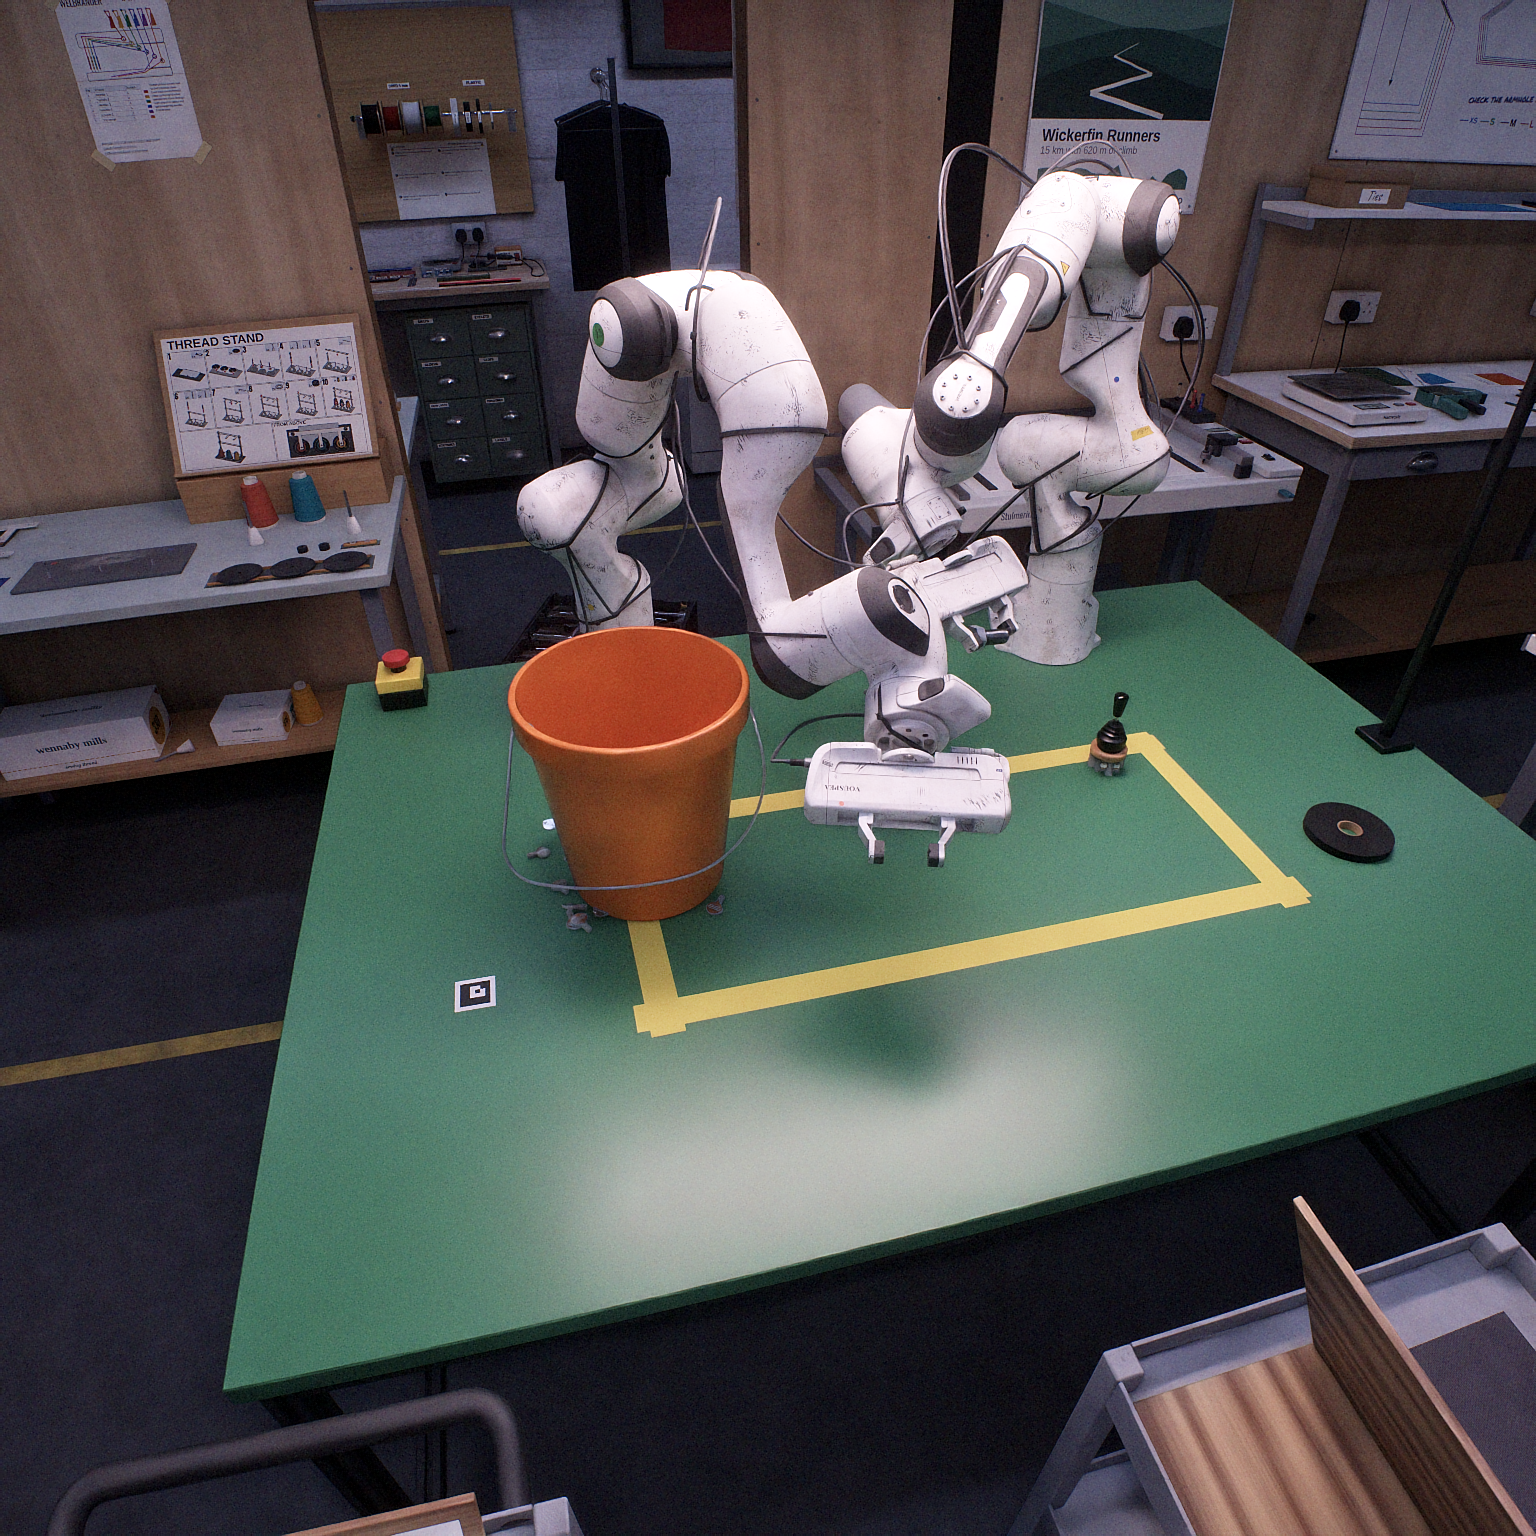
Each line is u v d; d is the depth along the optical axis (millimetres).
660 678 1190
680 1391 1471
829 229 2328
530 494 1254
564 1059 998
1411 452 2428
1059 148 2330
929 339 2548
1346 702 1529
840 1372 1492
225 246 2049
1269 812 1309
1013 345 1096
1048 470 1455
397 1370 778
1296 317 2749
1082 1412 801
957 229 2396
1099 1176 887
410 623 2588
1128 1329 1535
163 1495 1342
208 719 2538
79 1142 1808
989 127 2279
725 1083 974
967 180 2333
